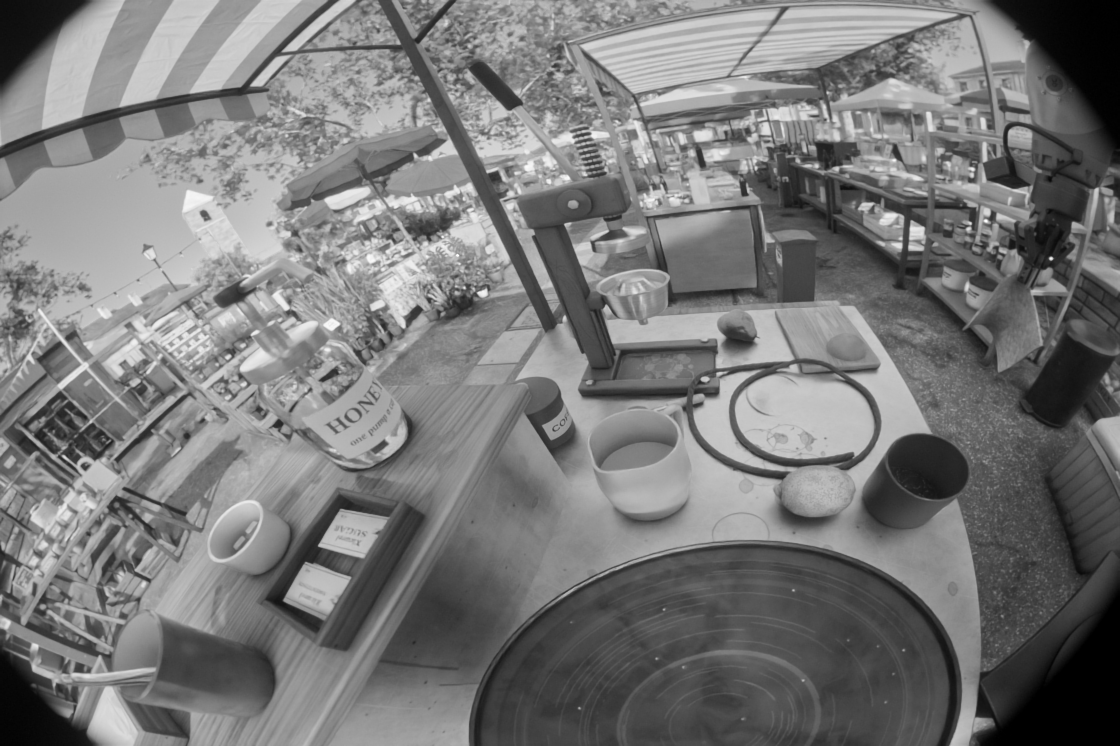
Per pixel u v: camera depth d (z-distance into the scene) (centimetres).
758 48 174.0
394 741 16.0
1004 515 62.4
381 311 350.5
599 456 44.8
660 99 444.9
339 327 322.4
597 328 63.8
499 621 32.8
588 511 47.3
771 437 47.5
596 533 43.8
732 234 212.0
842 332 58.0
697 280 246.7
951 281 146.5
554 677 22.0
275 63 55.3
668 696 18.0
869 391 45.7
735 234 211.2
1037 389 78.1
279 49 47.7
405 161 391.2
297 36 45.6
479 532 31.8
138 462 345.3
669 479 36.4
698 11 103.2
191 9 18.7
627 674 20.8
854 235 287.2
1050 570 34.3
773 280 254.2
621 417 42.9
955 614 16.2
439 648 24.3
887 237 209.2
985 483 76.4
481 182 70.0
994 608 40.4
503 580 34.4
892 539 27.7
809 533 33.5
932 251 176.0
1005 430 85.7
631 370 71.0
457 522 27.1
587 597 28.6
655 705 17.5
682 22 118.9
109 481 141.0
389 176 676.1
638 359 73.3
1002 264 91.5
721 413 54.8
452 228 447.2
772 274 263.0
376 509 27.2
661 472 35.3
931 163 115.7
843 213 280.7
